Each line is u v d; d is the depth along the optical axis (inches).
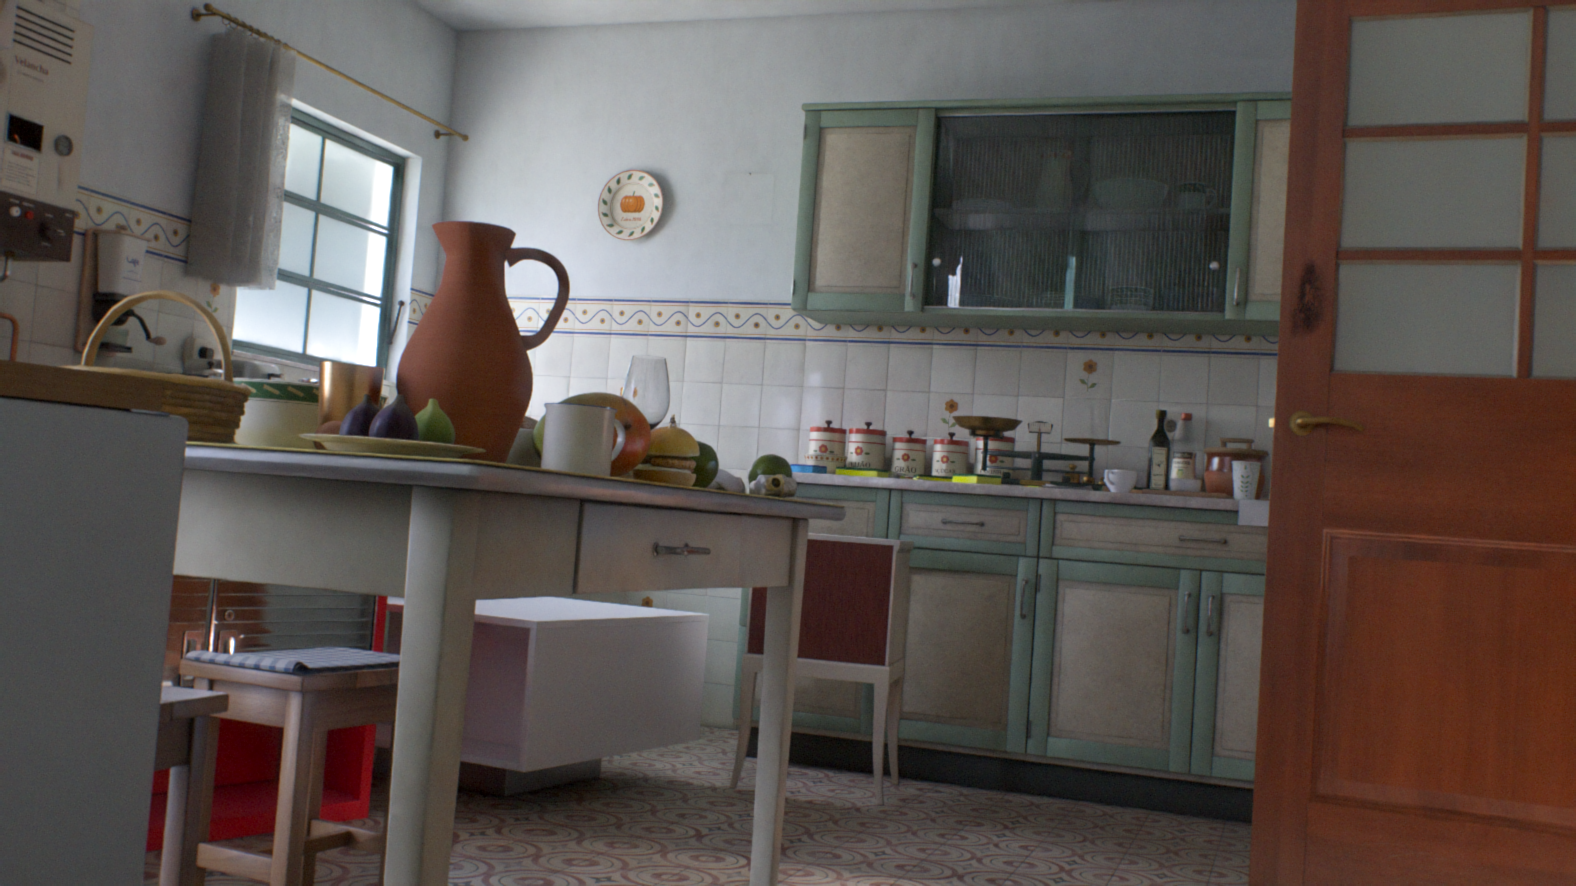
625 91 219.02
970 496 173.55
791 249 208.51
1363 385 125.94
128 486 36.16
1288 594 126.82
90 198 162.22
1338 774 124.38
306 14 195.12
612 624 148.10
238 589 120.79
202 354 176.96
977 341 198.65
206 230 179.39
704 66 215.13
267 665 89.12
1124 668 166.45
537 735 137.89
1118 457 191.37
